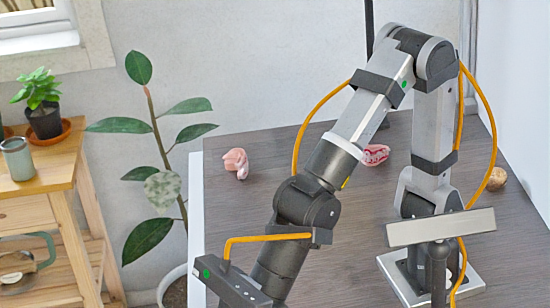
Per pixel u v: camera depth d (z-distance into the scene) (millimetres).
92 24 2095
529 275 1283
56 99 2050
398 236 876
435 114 1107
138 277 2595
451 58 1035
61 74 2175
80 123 2194
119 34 2131
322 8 2158
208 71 2221
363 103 1014
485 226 881
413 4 2182
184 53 2183
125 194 2413
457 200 1181
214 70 2221
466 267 1286
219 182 1589
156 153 2347
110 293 2540
